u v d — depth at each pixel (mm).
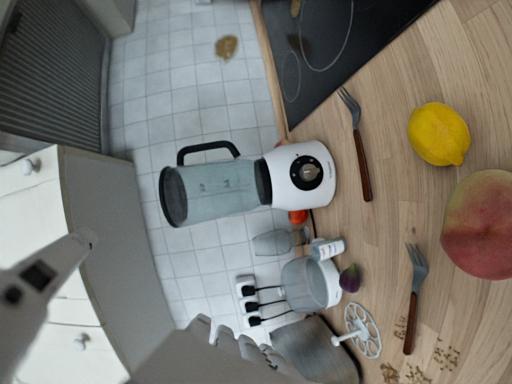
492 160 86
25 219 240
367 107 230
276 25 448
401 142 186
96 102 466
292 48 399
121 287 372
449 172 130
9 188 223
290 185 343
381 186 237
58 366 252
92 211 330
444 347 123
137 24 525
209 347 50
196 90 577
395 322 212
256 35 592
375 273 266
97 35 422
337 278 373
